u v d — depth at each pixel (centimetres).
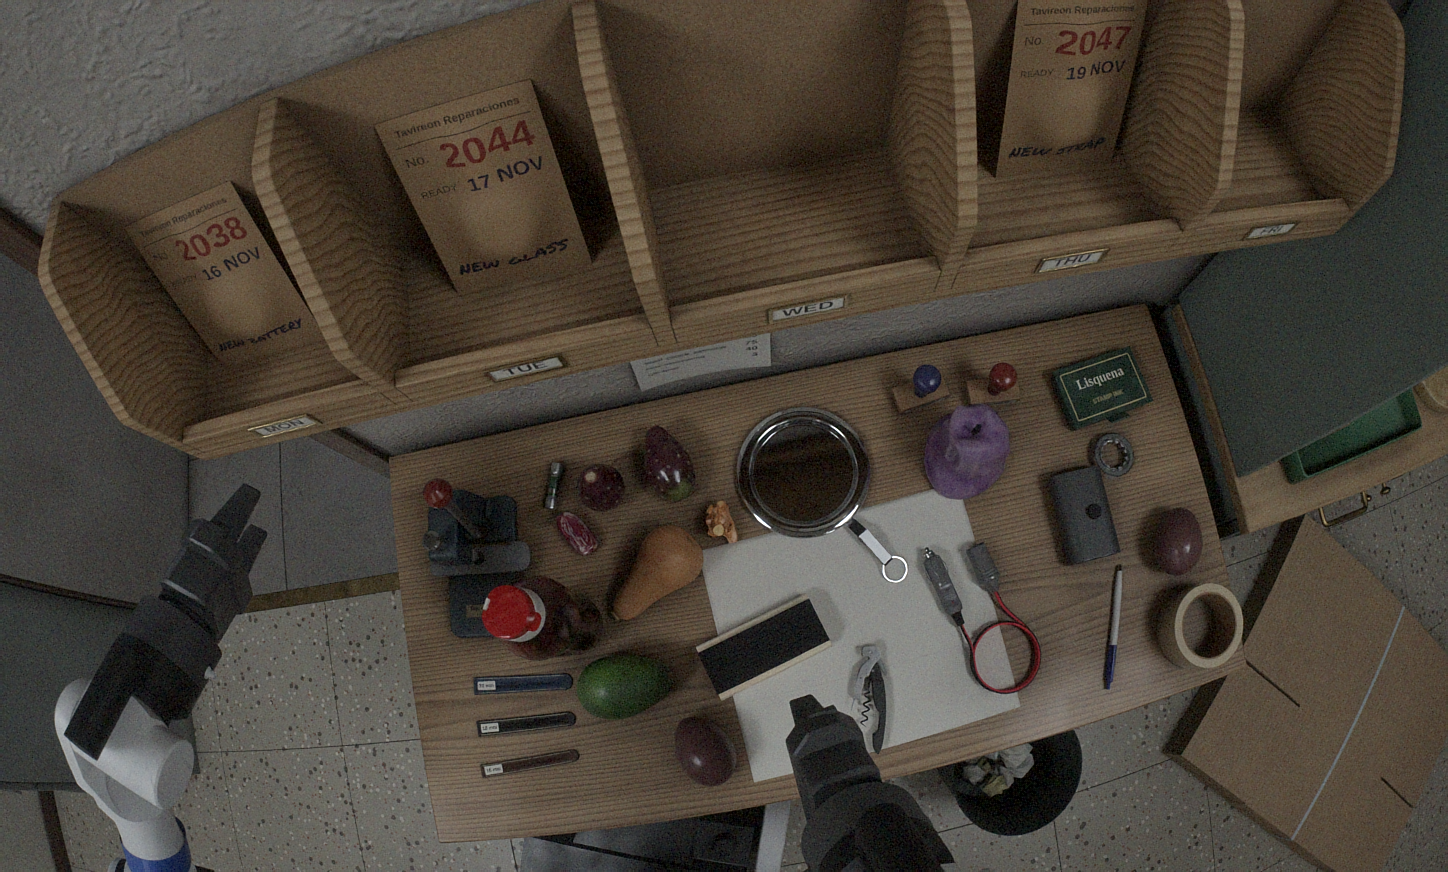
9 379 128.9
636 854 144.1
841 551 87.5
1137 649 81.1
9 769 104.7
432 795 83.4
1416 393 84.8
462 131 43.1
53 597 136.3
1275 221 47.2
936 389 85.9
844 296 48.5
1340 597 150.4
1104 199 51.5
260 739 174.4
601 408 96.8
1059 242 47.6
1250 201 50.6
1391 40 35.0
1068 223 51.2
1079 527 82.4
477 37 37.5
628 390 92.8
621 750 83.5
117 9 28.0
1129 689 80.0
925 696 82.3
